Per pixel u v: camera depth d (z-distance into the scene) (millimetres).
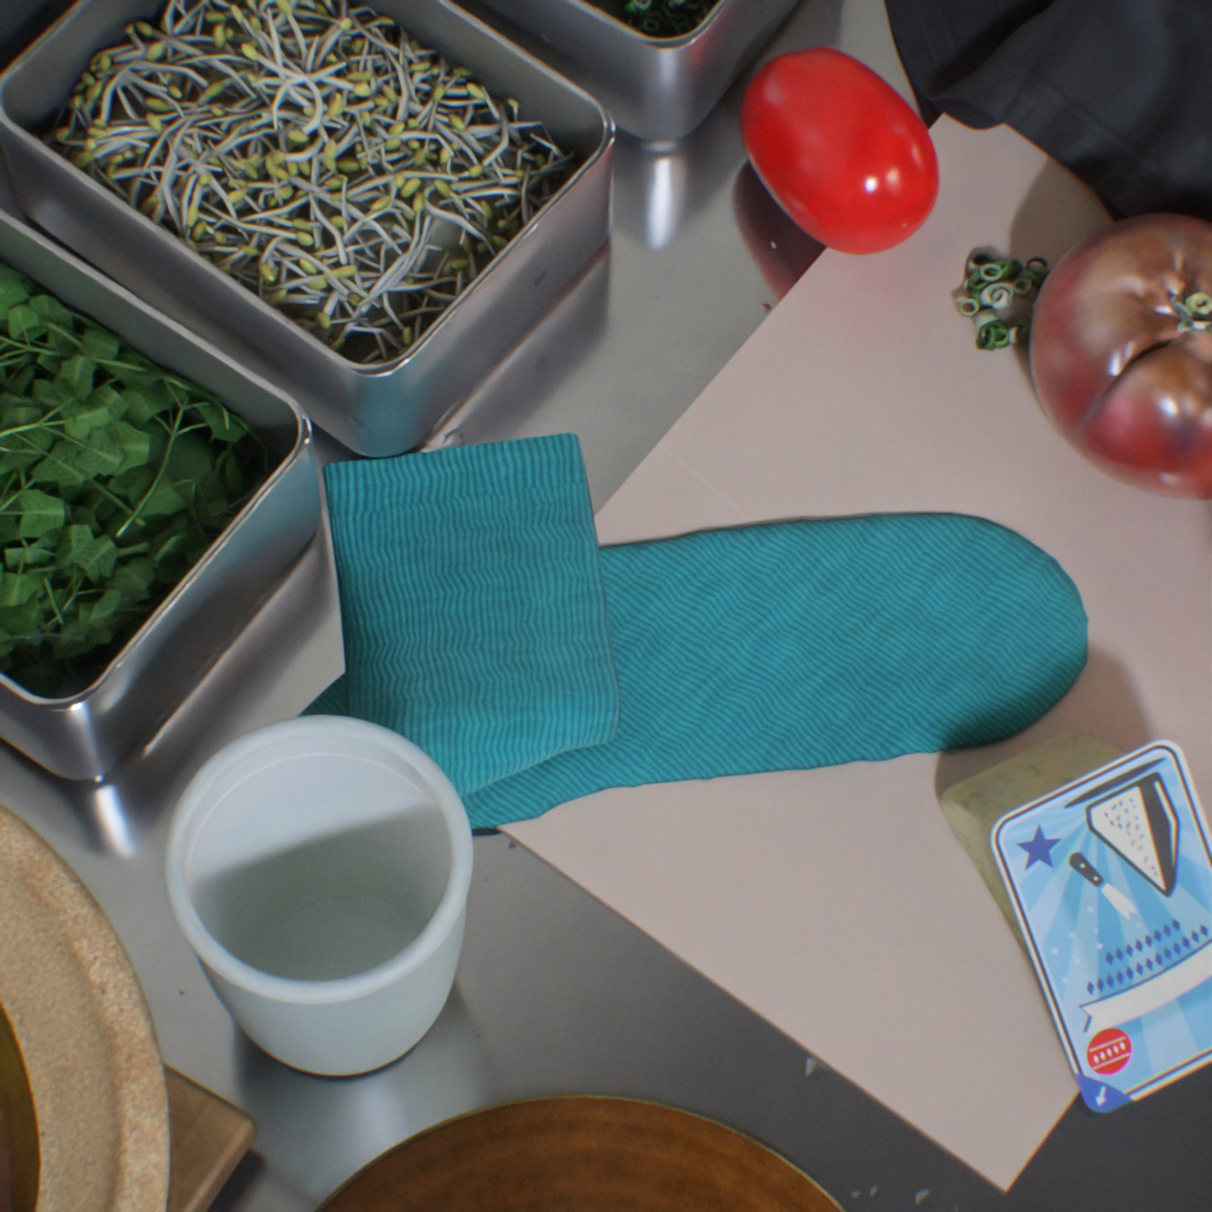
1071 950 853
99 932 778
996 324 961
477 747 879
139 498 908
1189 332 910
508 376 957
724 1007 877
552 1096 861
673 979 881
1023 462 945
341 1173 857
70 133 957
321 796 840
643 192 984
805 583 923
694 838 895
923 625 919
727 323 966
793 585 923
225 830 827
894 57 1006
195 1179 829
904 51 1004
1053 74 973
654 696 909
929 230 978
